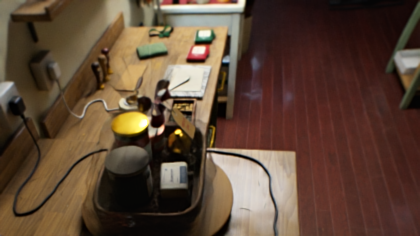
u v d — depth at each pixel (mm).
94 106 1253
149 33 1617
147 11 2081
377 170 2146
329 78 2864
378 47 3125
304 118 2543
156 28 1647
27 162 994
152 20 2204
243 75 3004
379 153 2242
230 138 2469
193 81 1279
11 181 946
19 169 976
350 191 2054
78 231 813
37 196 900
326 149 2308
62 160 988
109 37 1510
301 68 3001
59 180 934
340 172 2161
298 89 2795
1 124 903
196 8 2084
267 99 2740
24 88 1001
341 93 2711
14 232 827
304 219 1948
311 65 3021
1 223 849
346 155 2255
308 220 1942
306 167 2214
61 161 985
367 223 1896
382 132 2373
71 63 1252
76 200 880
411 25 2590
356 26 3428
